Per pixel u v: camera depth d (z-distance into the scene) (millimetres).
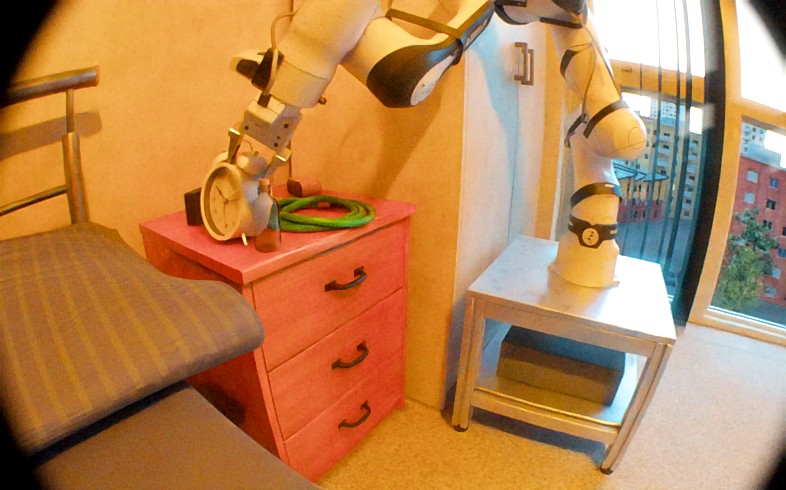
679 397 938
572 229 802
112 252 339
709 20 880
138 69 606
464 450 855
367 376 811
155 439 220
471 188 834
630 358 930
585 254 785
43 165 474
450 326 899
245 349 311
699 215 1159
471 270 936
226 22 753
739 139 1059
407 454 845
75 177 466
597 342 669
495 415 969
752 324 1192
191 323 270
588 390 783
